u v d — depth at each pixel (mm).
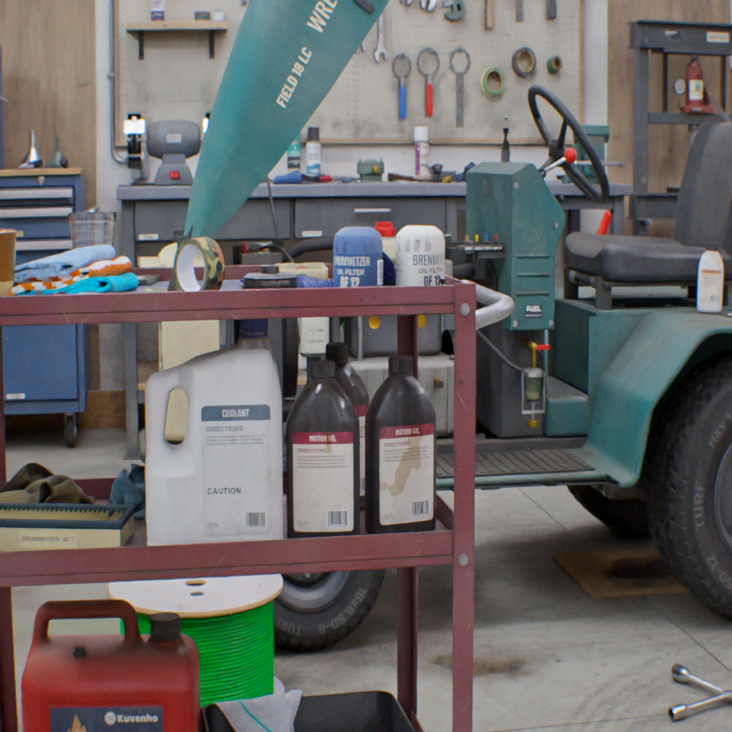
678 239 4049
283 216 5490
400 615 2428
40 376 5559
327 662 3277
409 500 2051
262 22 3385
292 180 5525
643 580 3873
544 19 6268
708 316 3545
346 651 3351
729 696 2974
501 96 6270
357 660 3290
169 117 6007
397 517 2047
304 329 3511
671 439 3436
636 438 3357
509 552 4187
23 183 5483
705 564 3405
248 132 3401
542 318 3574
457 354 1946
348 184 5498
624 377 3541
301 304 1901
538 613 3621
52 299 1838
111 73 5942
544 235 3552
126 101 5965
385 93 6196
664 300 4026
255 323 1962
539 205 3541
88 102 5951
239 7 6011
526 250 3547
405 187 5538
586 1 6320
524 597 3755
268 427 1940
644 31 6028
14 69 5875
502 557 4135
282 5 3374
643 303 4015
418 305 1932
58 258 2002
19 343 5529
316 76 3408
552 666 3238
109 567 1892
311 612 3317
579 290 4296
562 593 3785
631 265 3653
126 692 2120
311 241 3600
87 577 1887
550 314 3578
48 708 2115
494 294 2086
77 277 1958
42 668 2125
